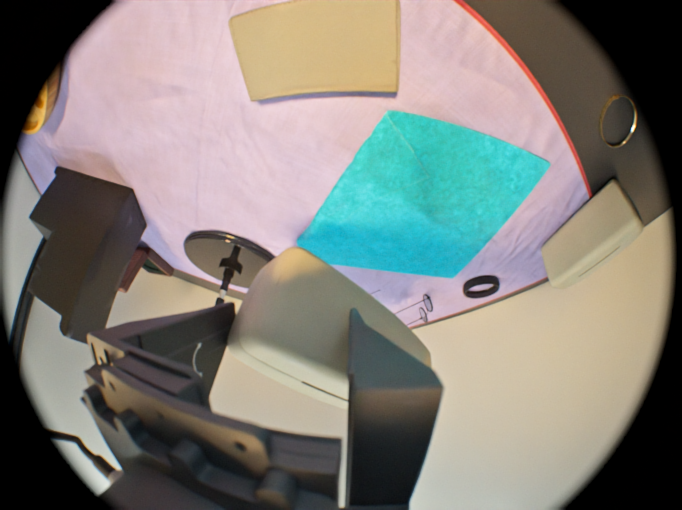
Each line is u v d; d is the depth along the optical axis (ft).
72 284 0.540
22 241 0.694
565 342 0.908
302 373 0.362
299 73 0.428
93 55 0.249
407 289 1.435
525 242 0.881
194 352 0.301
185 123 0.575
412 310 1.762
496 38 0.282
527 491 0.572
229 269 1.295
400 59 0.400
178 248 1.325
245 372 1.816
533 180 0.590
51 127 0.400
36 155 0.493
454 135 0.544
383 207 0.840
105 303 0.774
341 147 0.649
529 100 0.383
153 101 0.483
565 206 0.639
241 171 0.758
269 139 0.640
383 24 0.309
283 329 0.334
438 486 1.144
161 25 0.274
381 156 0.638
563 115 0.369
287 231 1.048
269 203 0.896
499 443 0.982
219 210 0.958
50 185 0.569
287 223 0.997
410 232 0.943
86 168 0.690
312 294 0.405
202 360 0.316
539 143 0.478
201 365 0.312
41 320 0.863
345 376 0.366
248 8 0.295
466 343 1.636
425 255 1.074
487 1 0.210
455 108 0.480
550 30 0.191
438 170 0.660
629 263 0.597
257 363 0.372
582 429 0.531
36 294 0.403
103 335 0.171
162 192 0.867
